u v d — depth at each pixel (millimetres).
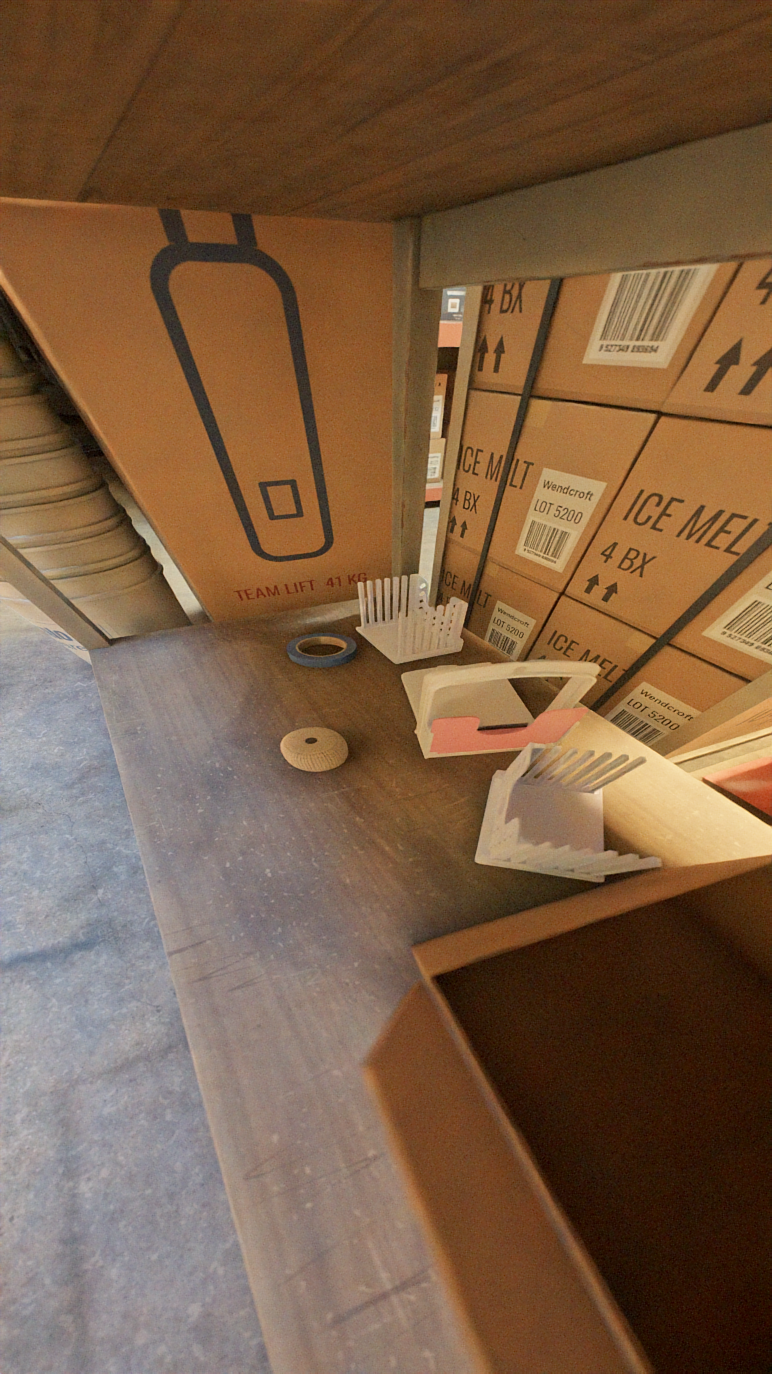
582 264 323
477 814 507
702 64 177
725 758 818
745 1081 324
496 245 366
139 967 548
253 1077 328
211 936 405
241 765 564
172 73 184
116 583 765
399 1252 266
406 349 504
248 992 370
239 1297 361
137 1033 496
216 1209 397
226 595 844
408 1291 255
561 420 496
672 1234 269
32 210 379
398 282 460
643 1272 258
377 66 179
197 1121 441
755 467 374
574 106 210
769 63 176
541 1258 139
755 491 383
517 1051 337
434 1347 241
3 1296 361
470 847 475
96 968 547
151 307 455
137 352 484
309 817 504
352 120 225
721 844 479
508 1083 323
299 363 540
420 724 553
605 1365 130
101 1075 468
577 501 536
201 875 450
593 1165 291
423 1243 269
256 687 687
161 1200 401
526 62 176
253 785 539
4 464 549
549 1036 345
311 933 407
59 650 1088
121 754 578
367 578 925
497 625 831
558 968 381
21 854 665
